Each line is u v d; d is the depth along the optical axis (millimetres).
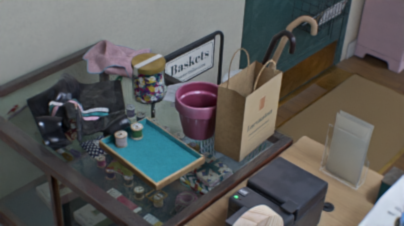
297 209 1374
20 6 1933
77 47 2197
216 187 1608
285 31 2470
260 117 1679
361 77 3810
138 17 2368
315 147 1779
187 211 1561
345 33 3832
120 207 1534
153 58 1863
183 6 2542
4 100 2049
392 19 3750
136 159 1668
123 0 2267
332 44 3765
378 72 3876
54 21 2065
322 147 1781
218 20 2769
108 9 2230
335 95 3634
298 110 3502
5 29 1928
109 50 2079
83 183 1600
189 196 2151
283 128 3351
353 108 3532
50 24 2058
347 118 1572
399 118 3470
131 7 2315
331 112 3491
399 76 3848
